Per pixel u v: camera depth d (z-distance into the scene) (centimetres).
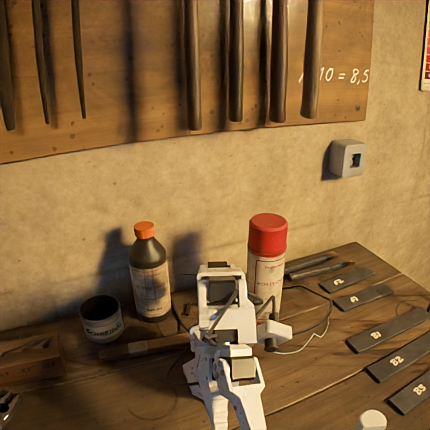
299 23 59.4
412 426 42.9
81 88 45.7
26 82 46.6
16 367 48.9
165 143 61.3
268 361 56.6
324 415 46.5
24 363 49.3
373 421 29.3
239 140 66.7
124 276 68.9
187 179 65.8
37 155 51.6
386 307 67.1
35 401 47.8
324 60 64.6
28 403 47.3
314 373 53.8
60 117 50.8
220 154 66.4
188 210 68.6
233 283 38.0
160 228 67.8
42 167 54.4
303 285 69.2
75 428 44.4
